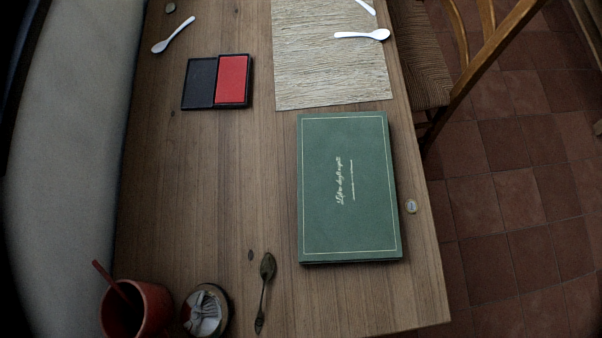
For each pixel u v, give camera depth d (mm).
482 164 1347
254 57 618
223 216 513
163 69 610
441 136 1391
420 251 495
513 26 634
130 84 609
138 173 538
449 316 462
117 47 562
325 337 454
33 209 334
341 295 474
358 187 507
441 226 1258
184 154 550
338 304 470
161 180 533
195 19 653
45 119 366
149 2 674
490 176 1328
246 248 497
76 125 435
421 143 1252
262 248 497
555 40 1598
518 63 1534
